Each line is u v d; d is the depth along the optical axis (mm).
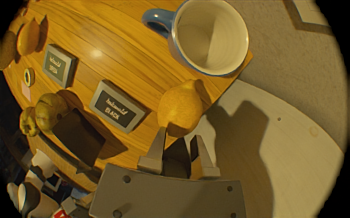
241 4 81
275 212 56
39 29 67
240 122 237
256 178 131
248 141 192
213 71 96
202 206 59
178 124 147
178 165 1450
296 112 113
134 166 301
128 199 53
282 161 105
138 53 161
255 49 150
